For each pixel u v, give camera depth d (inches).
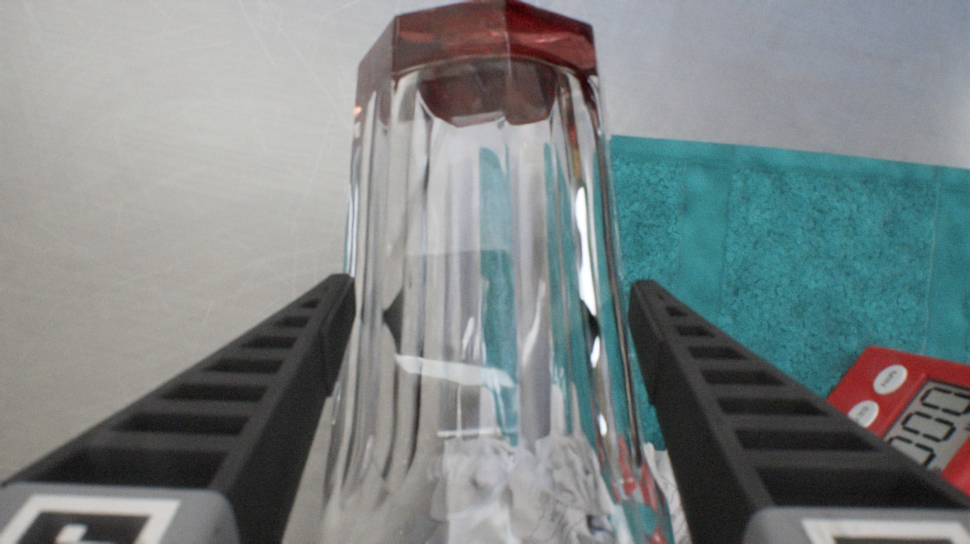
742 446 3.79
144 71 10.81
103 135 10.79
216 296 10.94
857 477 3.44
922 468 3.38
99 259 10.82
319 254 11.02
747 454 3.50
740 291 11.25
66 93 10.74
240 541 3.36
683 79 11.30
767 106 11.39
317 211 11.00
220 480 3.26
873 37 11.47
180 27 10.82
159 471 3.59
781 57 11.38
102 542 2.90
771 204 11.25
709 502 3.72
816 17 11.41
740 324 11.26
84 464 3.55
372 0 10.99
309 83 10.96
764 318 11.28
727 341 4.69
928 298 11.44
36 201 10.75
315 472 11.08
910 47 11.51
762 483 3.47
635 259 11.14
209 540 3.00
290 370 4.27
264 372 4.49
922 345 11.45
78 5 10.73
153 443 3.55
